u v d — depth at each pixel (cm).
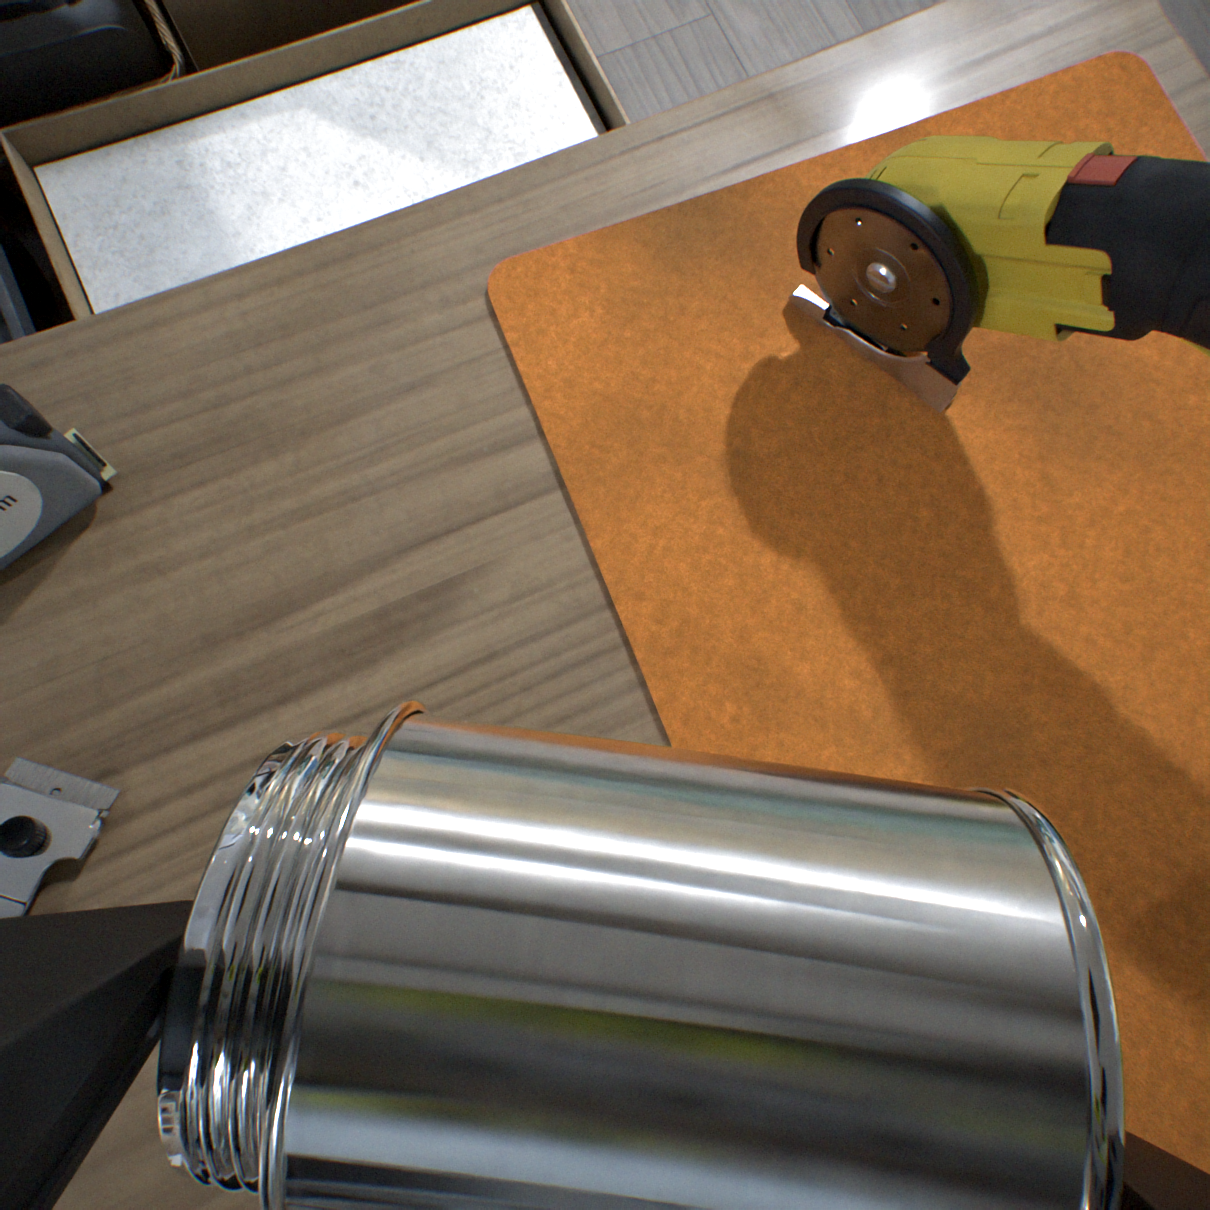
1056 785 35.0
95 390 38.5
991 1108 8.4
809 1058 8.5
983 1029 8.6
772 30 137.4
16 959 8.3
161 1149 31.6
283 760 10.2
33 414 32.9
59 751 34.8
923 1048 8.5
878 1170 8.4
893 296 35.4
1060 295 31.4
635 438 38.2
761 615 36.4
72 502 35.8
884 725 35.4
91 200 109.3
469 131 113.2
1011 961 8.9
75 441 37.3
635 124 42.5
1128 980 33.3
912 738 35.3
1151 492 38.1
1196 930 33.8
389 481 37.8
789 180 41.5
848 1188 8.4
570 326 39.5
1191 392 39.3
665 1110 8.4
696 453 38.1
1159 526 37.7
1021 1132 8.4
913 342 36.6
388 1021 8.4
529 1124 8.4
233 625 36.1
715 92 43.0
